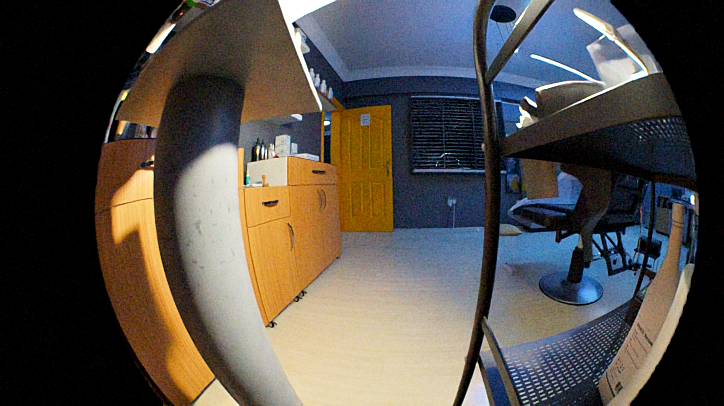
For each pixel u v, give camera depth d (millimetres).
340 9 1465
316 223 1644
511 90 3000
